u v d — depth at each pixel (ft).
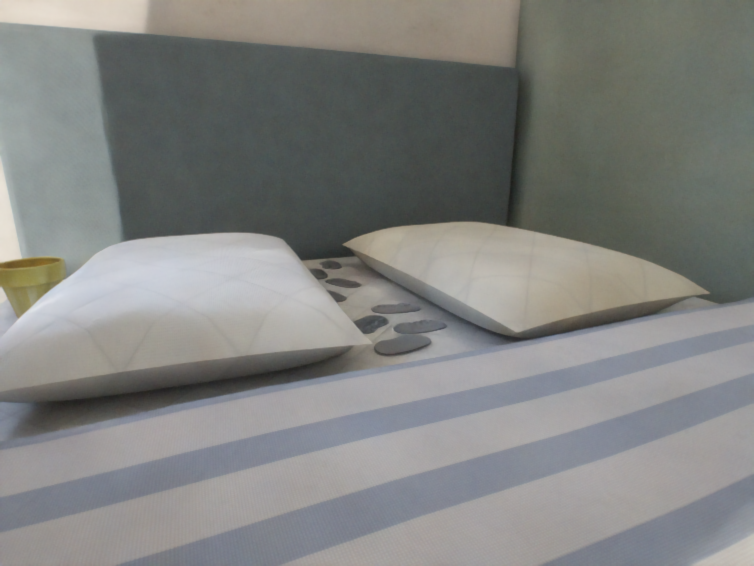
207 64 3.376
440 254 2.640
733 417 1.040
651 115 3.297
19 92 3.002
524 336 2.066
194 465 0.873
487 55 4.487
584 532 0.718
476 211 4.608
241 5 3.581
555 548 0.689
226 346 1.640
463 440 0.957
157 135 3.375
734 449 0.924
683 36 3.021
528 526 0.731
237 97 3.511
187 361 1.584
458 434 0.978
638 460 0.892
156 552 0.678
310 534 0.715
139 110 3.290
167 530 0.720
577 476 0.847
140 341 1.565
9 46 2.919
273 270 2.099
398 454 0.911
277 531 0.721
